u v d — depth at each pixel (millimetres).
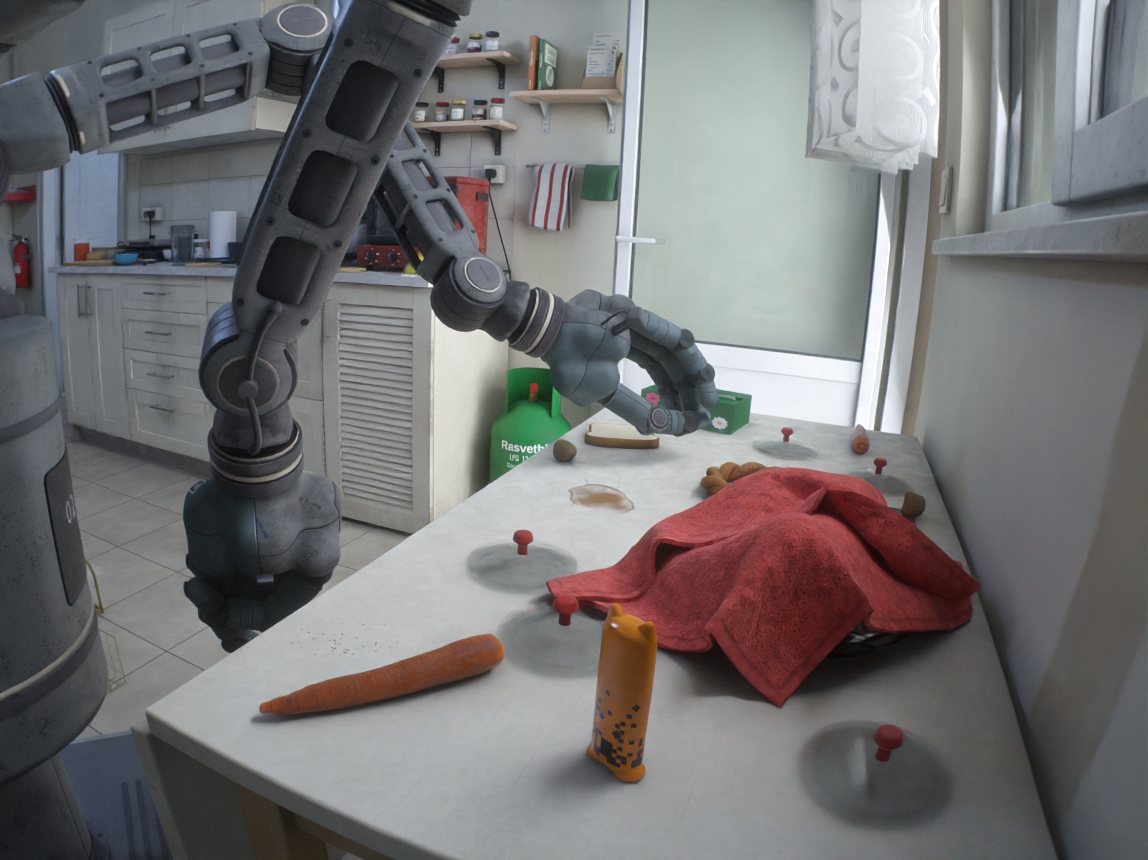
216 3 2578
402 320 2282
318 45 836
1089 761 321
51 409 578
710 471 882
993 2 931
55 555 577
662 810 366
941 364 1115
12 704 512
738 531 593
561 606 525
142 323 2765
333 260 487
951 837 329
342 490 2524
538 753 411
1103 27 516
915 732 427
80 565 635
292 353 526
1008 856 309
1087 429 432
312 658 488
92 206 4071
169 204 3317
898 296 2146
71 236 3964
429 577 627
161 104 771
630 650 369
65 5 354
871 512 559
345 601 573
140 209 3410
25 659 527
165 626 1747
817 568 479
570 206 2550
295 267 490
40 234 3799
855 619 460
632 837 346
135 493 2621
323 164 454
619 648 373
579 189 2555
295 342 551
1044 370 551
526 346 875
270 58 834
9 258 655
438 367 2314
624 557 648
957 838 328
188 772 447
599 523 771
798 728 439
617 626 377
